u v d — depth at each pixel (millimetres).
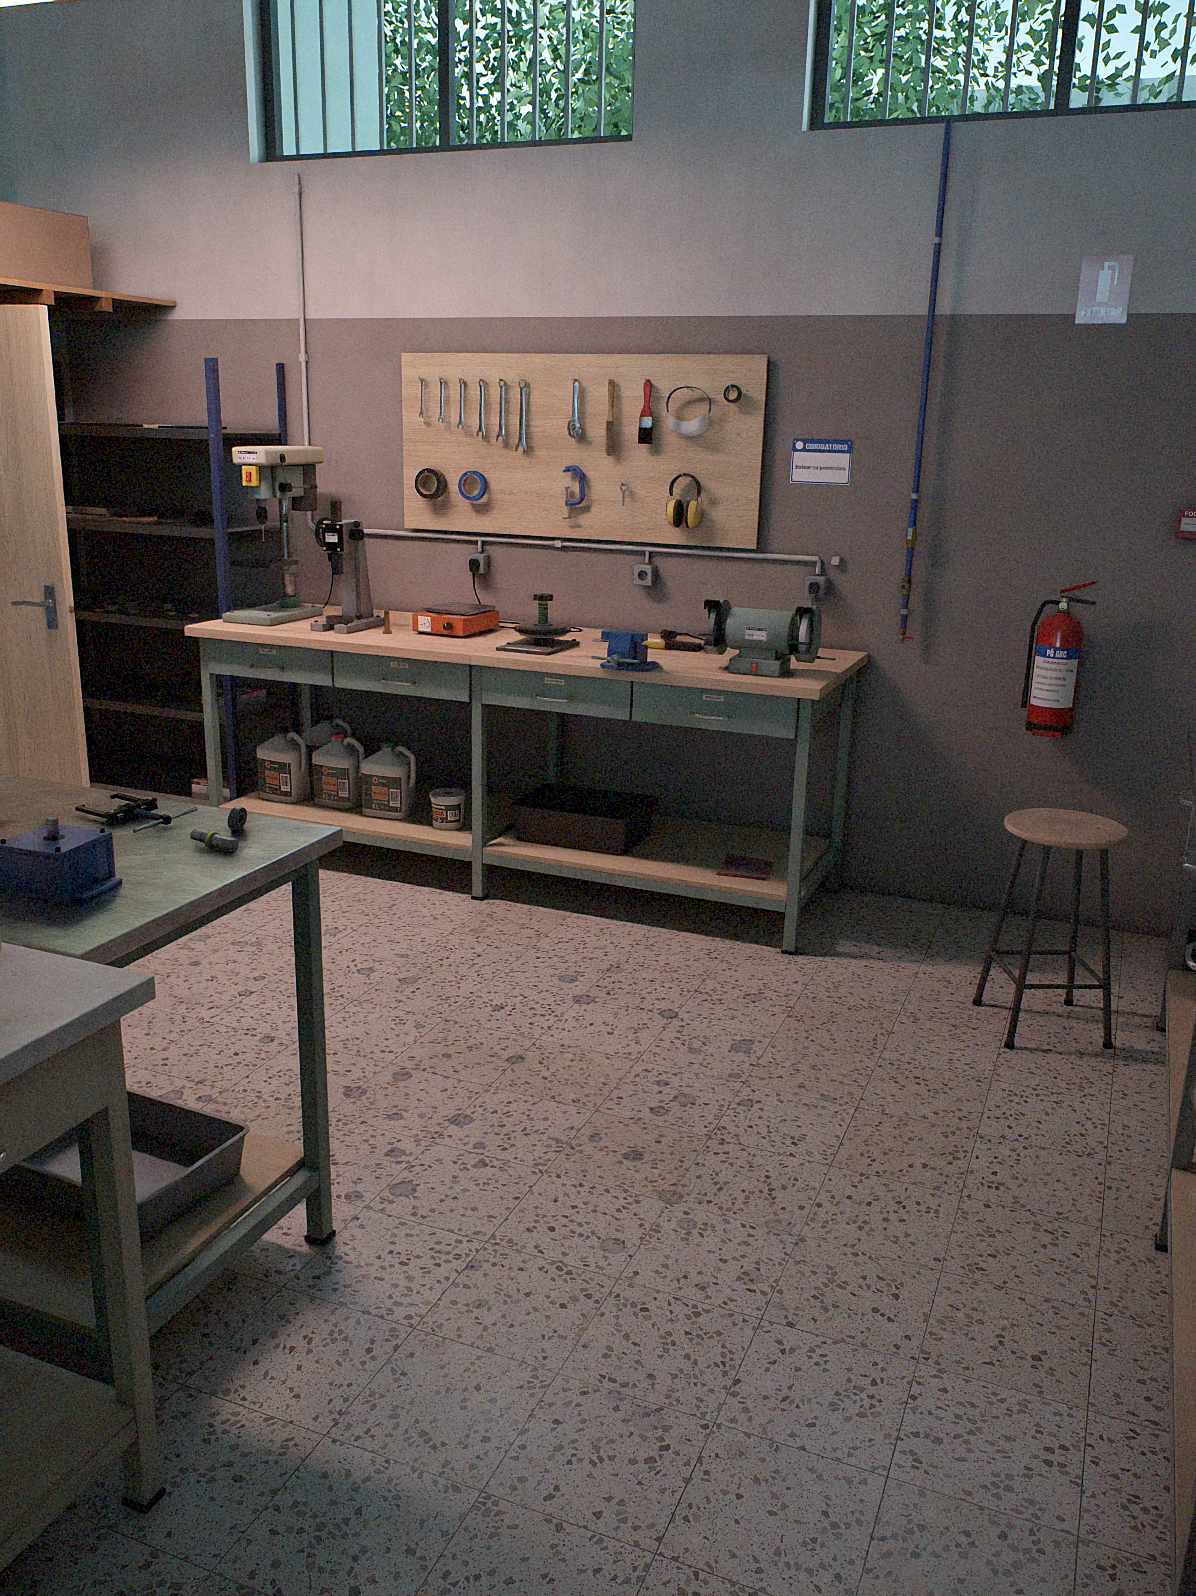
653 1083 3439
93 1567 1964
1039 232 4120
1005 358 4249
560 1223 2831
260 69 5090
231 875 2264
